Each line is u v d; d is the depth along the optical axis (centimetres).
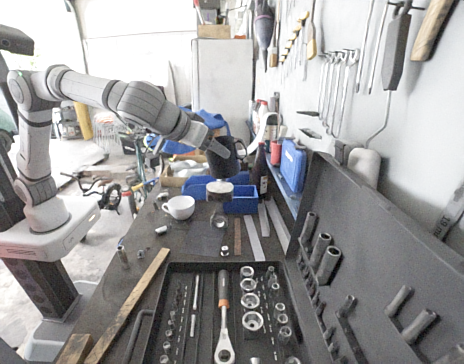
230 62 183.8
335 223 40.0
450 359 16.4
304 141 76.9
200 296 51.4
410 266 21.8
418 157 28.0
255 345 40.9
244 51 179.8
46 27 459.2
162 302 48.7
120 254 57.2
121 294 51.8
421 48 25.0
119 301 49.8
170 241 72.3
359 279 30.6
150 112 35.4
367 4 36.7
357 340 28.7
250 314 43.8
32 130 50.9
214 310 48.8
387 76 28.5
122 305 48.9
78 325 43.1
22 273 79.8
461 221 22.1
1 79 65.4
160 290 48.8
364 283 29.3
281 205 94.0
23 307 125.6
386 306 23.1
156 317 43.5
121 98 34.8
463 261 15.0
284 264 63.2
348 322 31.5
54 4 440.6
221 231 77.6
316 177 47.6
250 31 238.4
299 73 78.3
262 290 54.2
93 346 39.4
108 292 52.0
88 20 457.1
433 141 25.5
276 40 109.3
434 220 25.4
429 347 18.9
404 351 21.3
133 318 46.0
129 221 223.0
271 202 95.3
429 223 26.1
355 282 31.5
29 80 42.4
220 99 197.9
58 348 85.6
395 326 21.7
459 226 22.3
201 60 182.4
